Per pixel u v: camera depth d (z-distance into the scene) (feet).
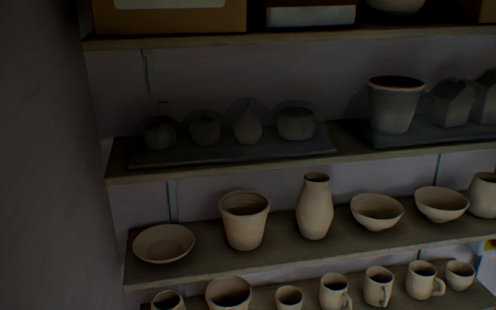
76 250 2.348
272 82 3.490
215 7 2.436
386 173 4.125
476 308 4.027
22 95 1.708
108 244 3.387
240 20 2.485
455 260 4.344
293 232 3.669
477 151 4.239
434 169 4.225
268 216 3.914
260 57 3.380
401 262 4.689
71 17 2.778
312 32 2.586
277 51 3.388
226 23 2.482
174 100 3.387
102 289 2.977
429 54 3.673
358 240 3.550
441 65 3.742
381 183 4.165
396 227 3.725
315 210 3.376
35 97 1.872
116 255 3.743
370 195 3.863
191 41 2.459
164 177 2.759
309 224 3.430
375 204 3.860
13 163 1.546
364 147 3.112
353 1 2.649
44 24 2.123
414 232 3.651
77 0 2.945
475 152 4.239
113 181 2.698
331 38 2.622
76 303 2.245
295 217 3.894
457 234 3.617
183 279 3.146
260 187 3.900
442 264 4.636
